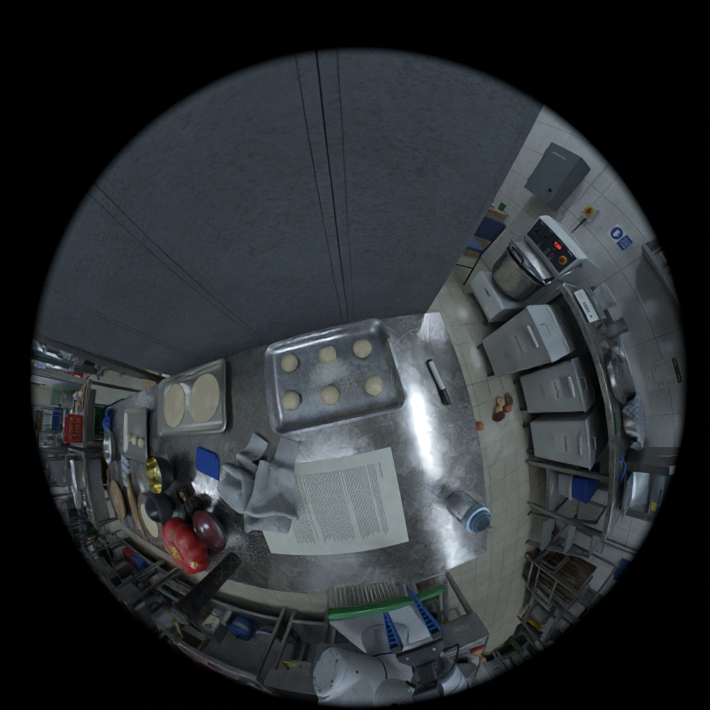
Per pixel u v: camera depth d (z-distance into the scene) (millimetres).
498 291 1049
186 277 175
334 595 152
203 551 222
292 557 282
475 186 123
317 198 146
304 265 261
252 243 182
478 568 767
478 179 110
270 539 294
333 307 414
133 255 80
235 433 367
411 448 360
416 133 66
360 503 328
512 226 967
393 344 421
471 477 334
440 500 324
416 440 364
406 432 369
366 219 193
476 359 1271
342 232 210
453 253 273
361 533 306
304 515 318
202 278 196
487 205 150
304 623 506
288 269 259
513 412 1148
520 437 1088
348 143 80
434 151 85
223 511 307
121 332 165
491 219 703
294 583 253
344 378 397
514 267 741
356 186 138
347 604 137
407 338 426
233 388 397
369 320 414
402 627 195
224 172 71
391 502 327
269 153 72
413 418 377
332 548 294
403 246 255
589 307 417
